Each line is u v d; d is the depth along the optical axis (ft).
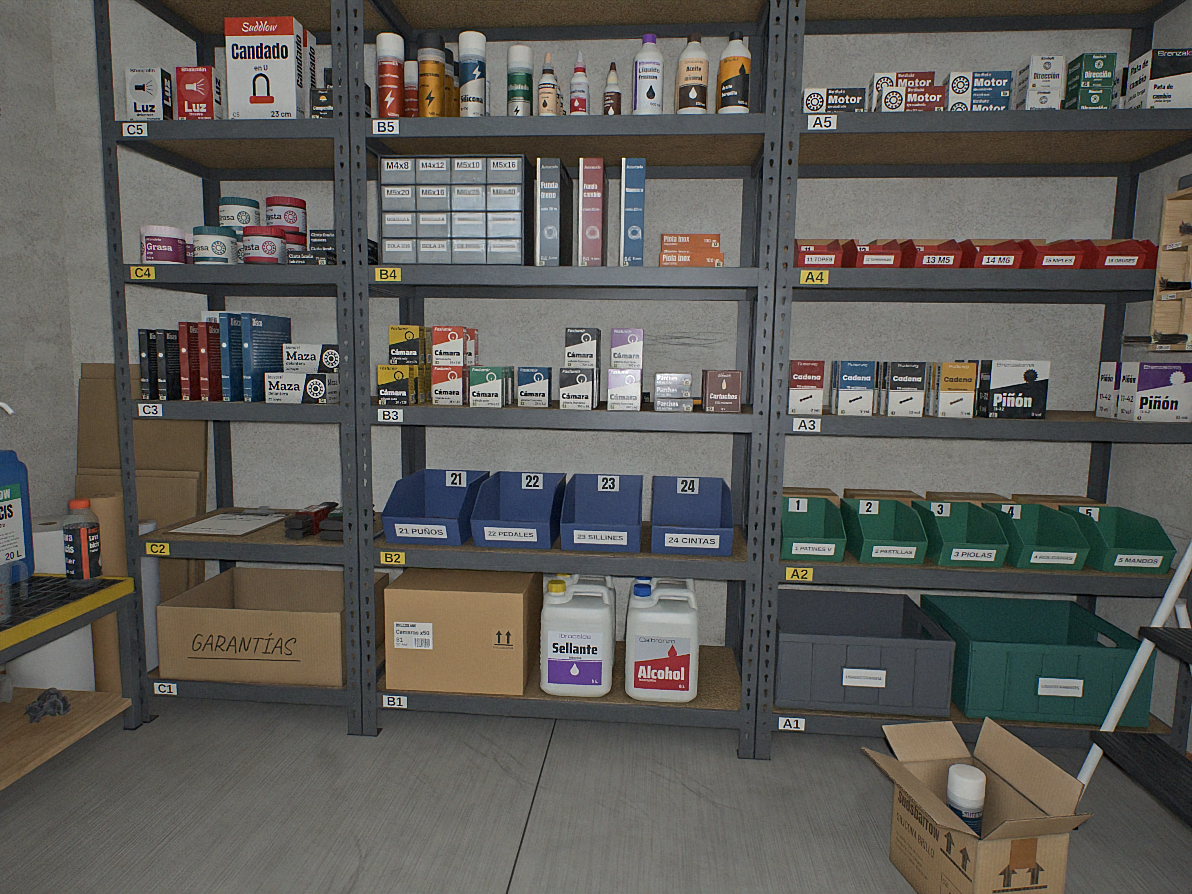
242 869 4.827
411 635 6.474
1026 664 6.069
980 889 4.171
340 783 5.812
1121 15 6.637
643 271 5.877
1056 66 5.752
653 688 6.358
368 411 6.195
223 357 6.336
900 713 6.175
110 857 4.922
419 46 5.941
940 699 6.146
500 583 6.643
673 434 7.524
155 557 7.183
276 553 6.425
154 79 6.131
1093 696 6.050
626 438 7.570
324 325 7.705
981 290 6.975
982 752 4.937
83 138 7.694
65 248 7.851
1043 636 7.204
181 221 7.707
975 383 6.138
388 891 4.650
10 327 7.213
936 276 5.691
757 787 5.847
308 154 6.909
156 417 6.374
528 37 7.098
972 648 6.079
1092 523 6.106
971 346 7.175
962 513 6.705
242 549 6.448
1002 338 7.142
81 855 4.937
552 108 5.882
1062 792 4.304
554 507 6.553
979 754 4.956
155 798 5.579
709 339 7.382
